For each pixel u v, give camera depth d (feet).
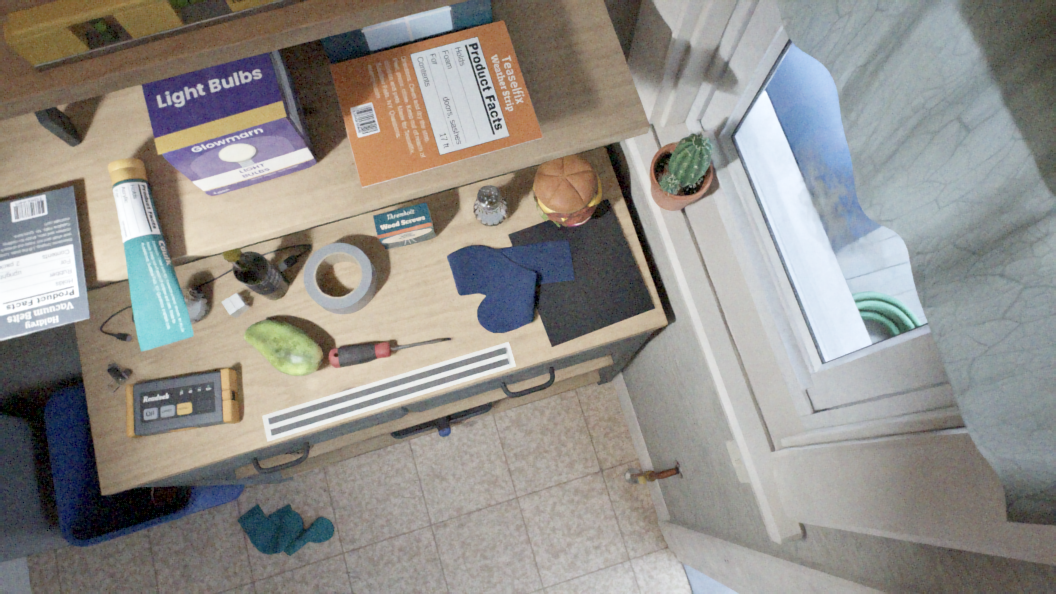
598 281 4.274
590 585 6.654
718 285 3.442
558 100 2.762
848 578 2.780
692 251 3.481
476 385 4.296
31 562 6.640
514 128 2.625
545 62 2.801
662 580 6.672
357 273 4.281
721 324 3.397
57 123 2.552
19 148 2.687
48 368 5.503
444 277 4.282
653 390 5.555
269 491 6.815
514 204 4.398
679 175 3.199
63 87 1.599
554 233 4.342
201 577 6.627
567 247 4.311
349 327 4.203
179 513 5.508
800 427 3.287
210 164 2.435
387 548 6.707
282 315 4.215
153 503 6.681
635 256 4.329
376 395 4.107
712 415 4.136
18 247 2.562
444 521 6.771
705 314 3.408
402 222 4.117
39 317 2.503
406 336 4.195
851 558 2.798
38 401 6.213
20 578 6.500
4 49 1.616
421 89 2.658
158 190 2.654
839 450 2.524
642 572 6.686
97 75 1.604
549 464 6.908
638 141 3.615
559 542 6.740
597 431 6.988
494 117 2.635
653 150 3.605
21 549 5.302
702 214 3.527
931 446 1.951
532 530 6.762
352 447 6.602
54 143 2.693
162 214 2.632
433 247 4.326
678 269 3.471
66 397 5.776
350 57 2.705
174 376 4.122
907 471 2.099
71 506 5.599
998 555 1.781
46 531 5.551
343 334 4.193
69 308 2.512
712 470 4.497
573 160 4.118
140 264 2.518
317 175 2.676
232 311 4.123
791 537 3.181
